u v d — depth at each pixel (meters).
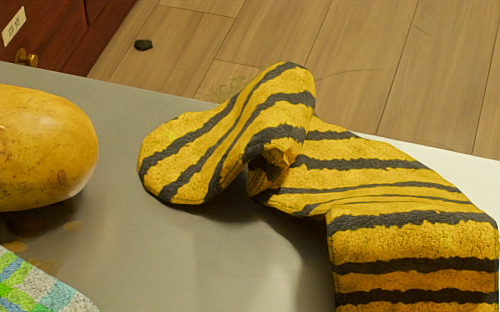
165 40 2.000
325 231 0.521
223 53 1.966
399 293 0.468
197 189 0.529
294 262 0.507
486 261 0.443
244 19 2.046
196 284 0.497
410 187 0.517
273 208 0.534
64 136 0.499
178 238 0.520
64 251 0.514
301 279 0.499
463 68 1.923
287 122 0.514
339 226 0.454
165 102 0.597
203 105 0.594
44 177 0.497
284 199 0.519
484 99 1.856
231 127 0.550
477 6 2.069
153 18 2.054
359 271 0.459
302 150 0.549
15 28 1.566
